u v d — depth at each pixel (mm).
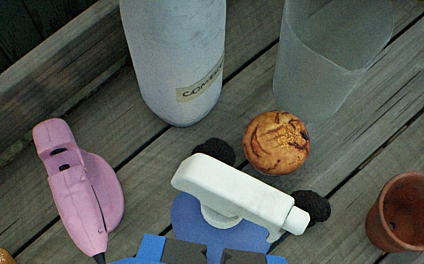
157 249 95
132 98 569
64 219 405
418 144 580
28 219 538
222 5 396
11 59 1301
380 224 481
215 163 297
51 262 532
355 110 582
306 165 567
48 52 477
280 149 500
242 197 292
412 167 574
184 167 309
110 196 539
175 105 497
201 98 503
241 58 585
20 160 549
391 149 577
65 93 547
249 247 384
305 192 526
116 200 538
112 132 561
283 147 500
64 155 429
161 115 539
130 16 383
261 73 583
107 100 567
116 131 561
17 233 535
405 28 615
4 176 545
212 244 376
